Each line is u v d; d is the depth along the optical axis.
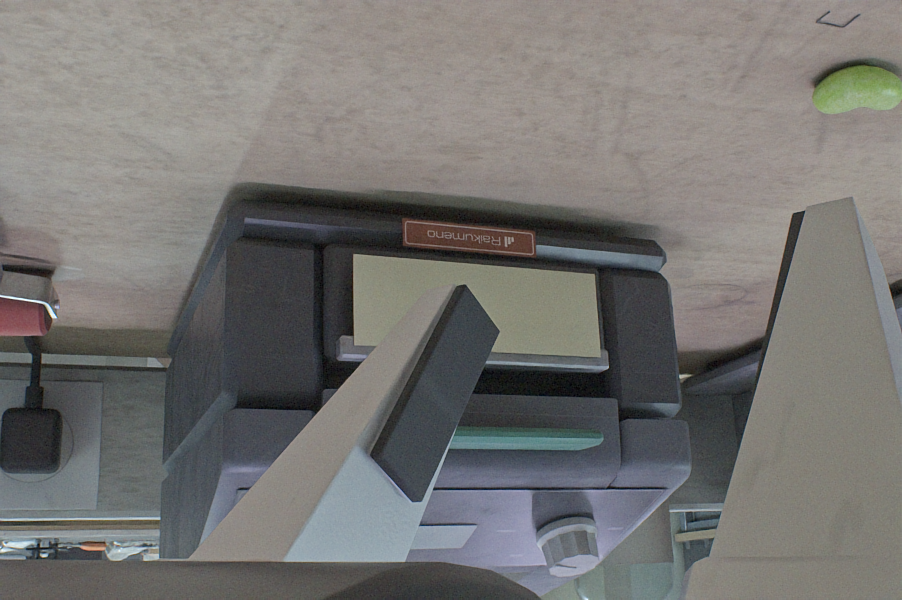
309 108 0.340
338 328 0.393
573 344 0.419
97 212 0.423
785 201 0.441
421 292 0.400
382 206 0.429
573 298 0.425
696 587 0.079
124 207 0.419
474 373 0.148
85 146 0.361
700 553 5.034
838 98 0.321
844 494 0.082
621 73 0.324
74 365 0.674
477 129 0.360
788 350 0.100
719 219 0.461
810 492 0.084
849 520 0.080
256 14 0.283
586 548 0.436
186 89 0.323
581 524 0.440
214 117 0.343
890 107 0.329
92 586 0.063
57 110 0.333
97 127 0.347
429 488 0.139
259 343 0.380
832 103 0.324
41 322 0.483
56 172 0.382
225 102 0.333
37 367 0.648
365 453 0.130
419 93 0.333
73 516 0.648
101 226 0.439
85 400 0.666
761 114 0.357
